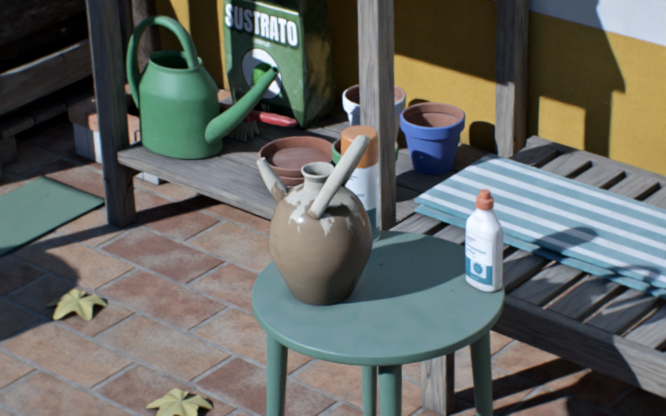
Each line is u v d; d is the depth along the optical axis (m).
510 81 3.979
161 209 4.376
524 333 3.359
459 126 4.003
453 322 2.996
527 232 3.535
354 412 3.600
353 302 3.060
